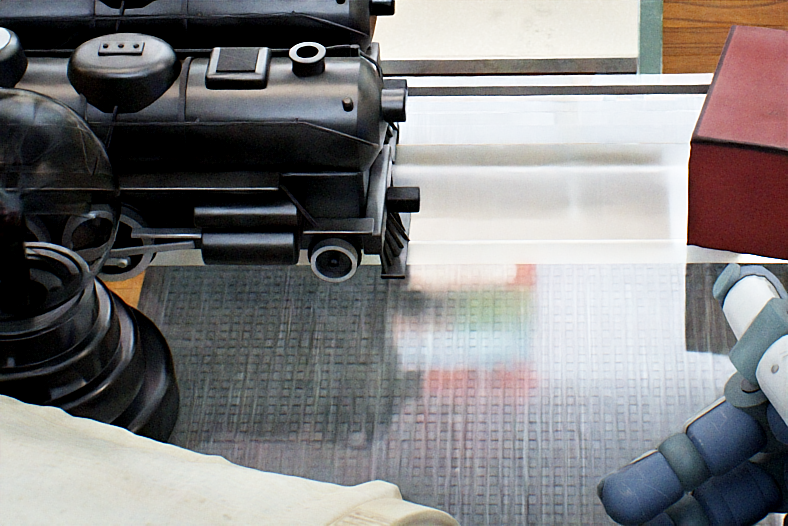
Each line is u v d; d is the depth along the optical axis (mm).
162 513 551
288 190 836
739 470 573
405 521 560
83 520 553
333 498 567
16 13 889
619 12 2449
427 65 2399
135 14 888
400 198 862
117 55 833
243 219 840
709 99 867
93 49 837
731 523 570
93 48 838
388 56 2398
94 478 561
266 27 886
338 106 827
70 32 890
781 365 536
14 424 611
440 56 2395
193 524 549
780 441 561
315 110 827
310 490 575
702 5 2736
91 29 888
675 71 2626
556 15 2449
